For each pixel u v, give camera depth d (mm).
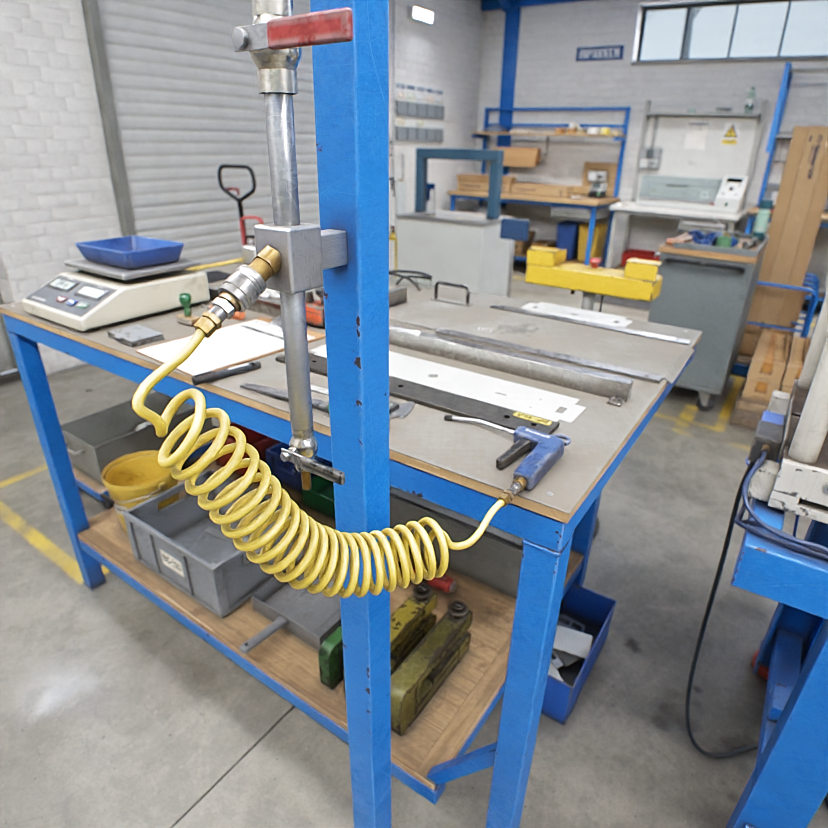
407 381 998
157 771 1293
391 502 1671
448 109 6318
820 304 5544
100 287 1298
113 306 1260
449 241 4653
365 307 563
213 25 3757
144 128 3560
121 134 3440
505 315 1420
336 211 530
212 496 1806
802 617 1429
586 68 5994
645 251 6182
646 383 1035
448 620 1287
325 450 882
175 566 1494
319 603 1493
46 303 1306
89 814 1198
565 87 6180
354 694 822
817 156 3246
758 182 5486
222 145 4048
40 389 1534
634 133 5958
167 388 1091
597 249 6223
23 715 1407
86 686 1494
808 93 5020
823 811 1228
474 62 6501
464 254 4617
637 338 1272
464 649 1337
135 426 2515
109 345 1167
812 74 4954
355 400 604
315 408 908
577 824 1209
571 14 5886
